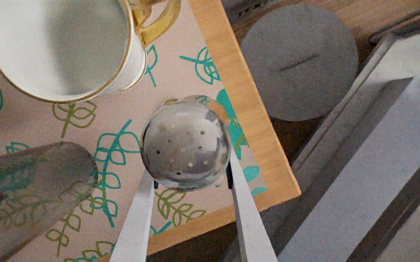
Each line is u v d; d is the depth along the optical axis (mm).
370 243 457
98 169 333
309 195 898
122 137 330
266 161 323
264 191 325
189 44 319
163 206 332
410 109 803
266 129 321
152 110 326
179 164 131
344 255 836
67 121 332
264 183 324
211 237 1109
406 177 814
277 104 805
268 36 794
